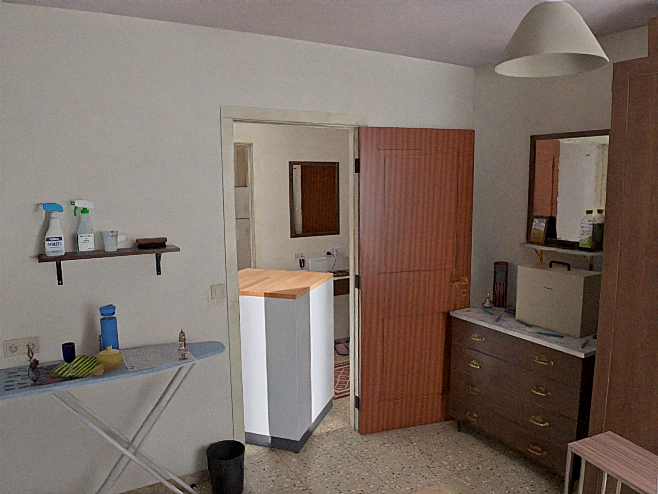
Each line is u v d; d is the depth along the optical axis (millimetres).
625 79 1974
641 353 2014
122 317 2433
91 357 2270
